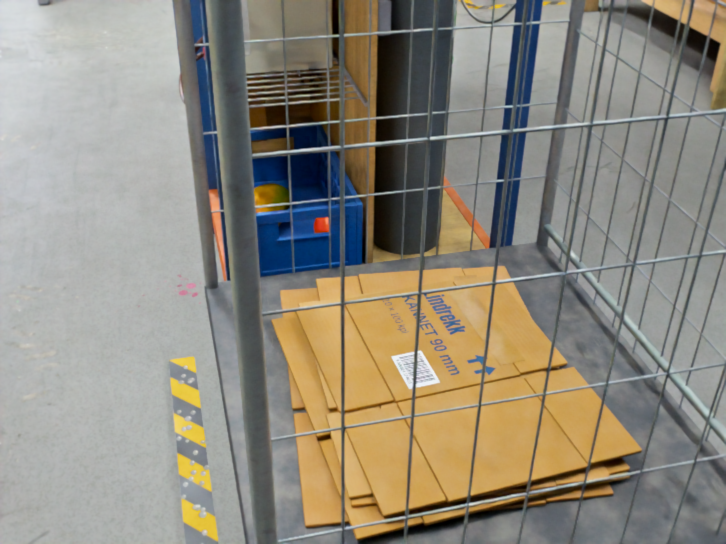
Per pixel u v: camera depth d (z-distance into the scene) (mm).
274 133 1941
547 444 1184
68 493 1399
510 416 1231
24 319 1800
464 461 1155
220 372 1376
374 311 1445
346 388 1279
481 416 1230
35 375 1648
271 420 1279
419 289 760
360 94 1566
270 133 1938
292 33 1618
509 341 1380
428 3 1502
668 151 2554
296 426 1260
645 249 2075
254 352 739
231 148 631
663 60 3246
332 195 1918
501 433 1202
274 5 1582
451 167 2442
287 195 1857
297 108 2461
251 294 706
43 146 2524
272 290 1570
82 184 2323
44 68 3081
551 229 1669
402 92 1595
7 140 2556
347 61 1672
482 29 3543
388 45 1561
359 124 1639
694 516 1135
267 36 1610
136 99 2844
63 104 2799
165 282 1925
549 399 1264
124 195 2272
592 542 1097
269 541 878
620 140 2616
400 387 1282
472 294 1492
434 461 1154
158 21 3576
